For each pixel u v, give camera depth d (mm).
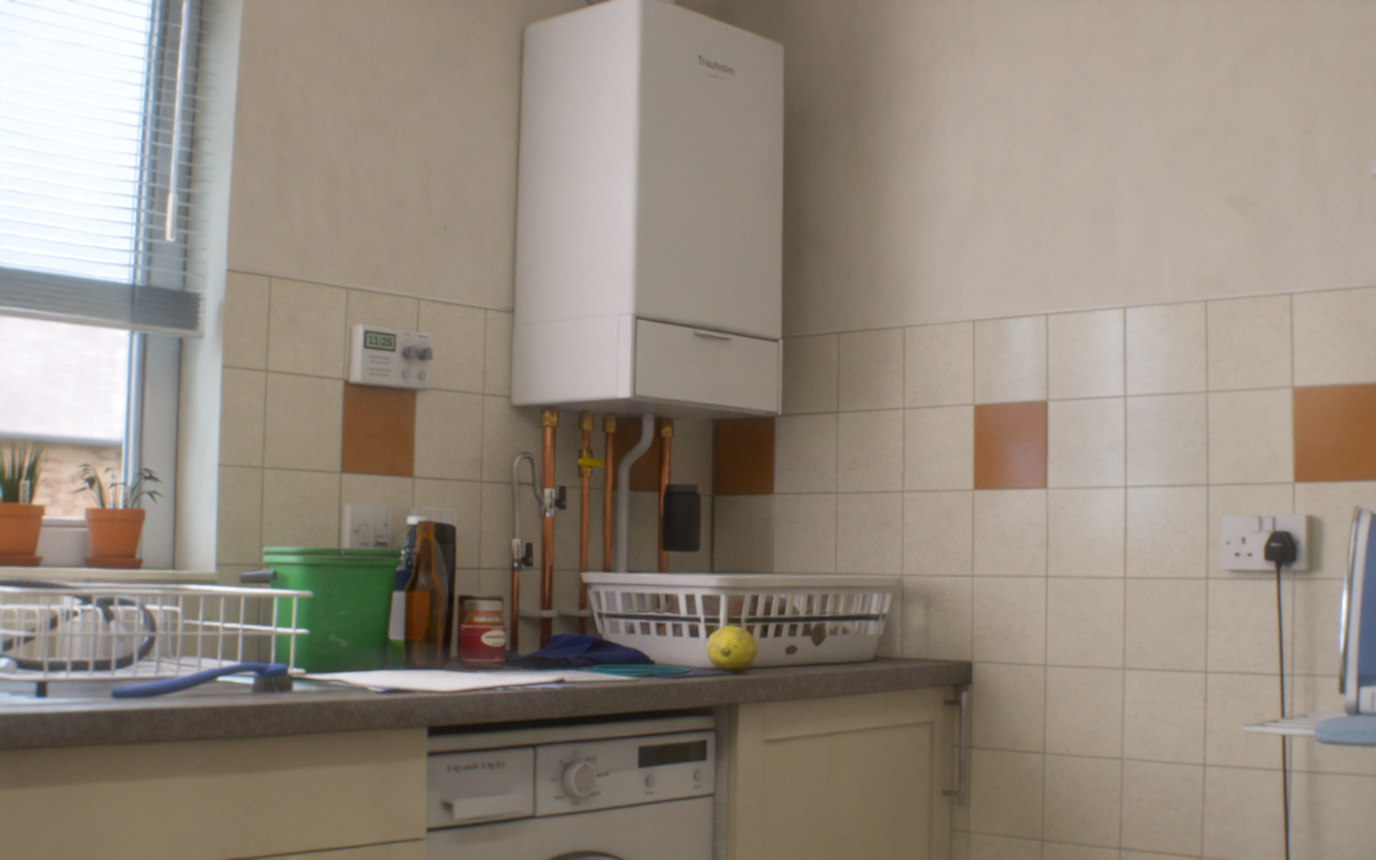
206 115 2697
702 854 2602
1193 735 2754
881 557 3189
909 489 3158
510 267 3079
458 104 2996
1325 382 2643
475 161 3023
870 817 2874
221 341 2618
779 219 3181
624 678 2462
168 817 1869
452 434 2965
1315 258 2665
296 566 2471
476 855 2264
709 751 2616
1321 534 2633
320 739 2034
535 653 2728
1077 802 2887
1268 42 2734
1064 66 2990
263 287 2678
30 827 1738
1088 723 2884
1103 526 2891
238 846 1938
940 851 3016
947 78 3154
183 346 2692
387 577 2548
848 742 2834
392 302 2874
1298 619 2649
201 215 2683
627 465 3225
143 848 1842
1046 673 2945
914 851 2969
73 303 2463
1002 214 3060
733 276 3077
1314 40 2680
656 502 3346
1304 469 2659
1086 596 2904
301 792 2009
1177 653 2784
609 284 2917
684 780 2572
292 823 1997
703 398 3007
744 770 2621
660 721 2541
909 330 3179
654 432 3349
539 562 3109
